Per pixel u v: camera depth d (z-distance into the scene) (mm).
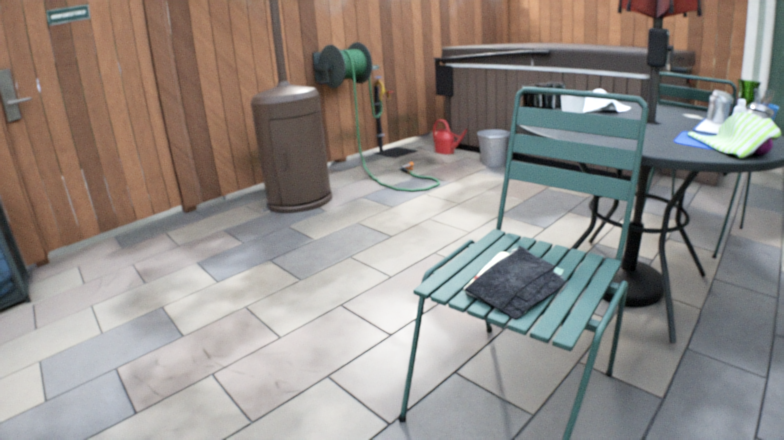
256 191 3273
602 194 1127
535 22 4830
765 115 1132
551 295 982
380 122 3973
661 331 1465
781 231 2079
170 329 1684
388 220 2591
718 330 1418
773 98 3321
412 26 3991
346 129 3772
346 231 2485
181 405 1291
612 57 2684
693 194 2676
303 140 2655
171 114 2675
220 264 2202
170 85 2615
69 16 2057
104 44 2258
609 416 1150
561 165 3295
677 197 1330
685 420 1083
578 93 1137
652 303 1615
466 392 1310
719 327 1432
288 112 2551
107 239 2611
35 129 2098
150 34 2423
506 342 1515
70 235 2394
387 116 4074
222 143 2997
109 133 2432
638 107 1779
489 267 1039
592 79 2860
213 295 1922
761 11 3078
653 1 1279
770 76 3275
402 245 2279
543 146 1224
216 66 2805
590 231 1649
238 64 2916
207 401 1311
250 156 3198
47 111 2123
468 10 4496
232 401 1317
